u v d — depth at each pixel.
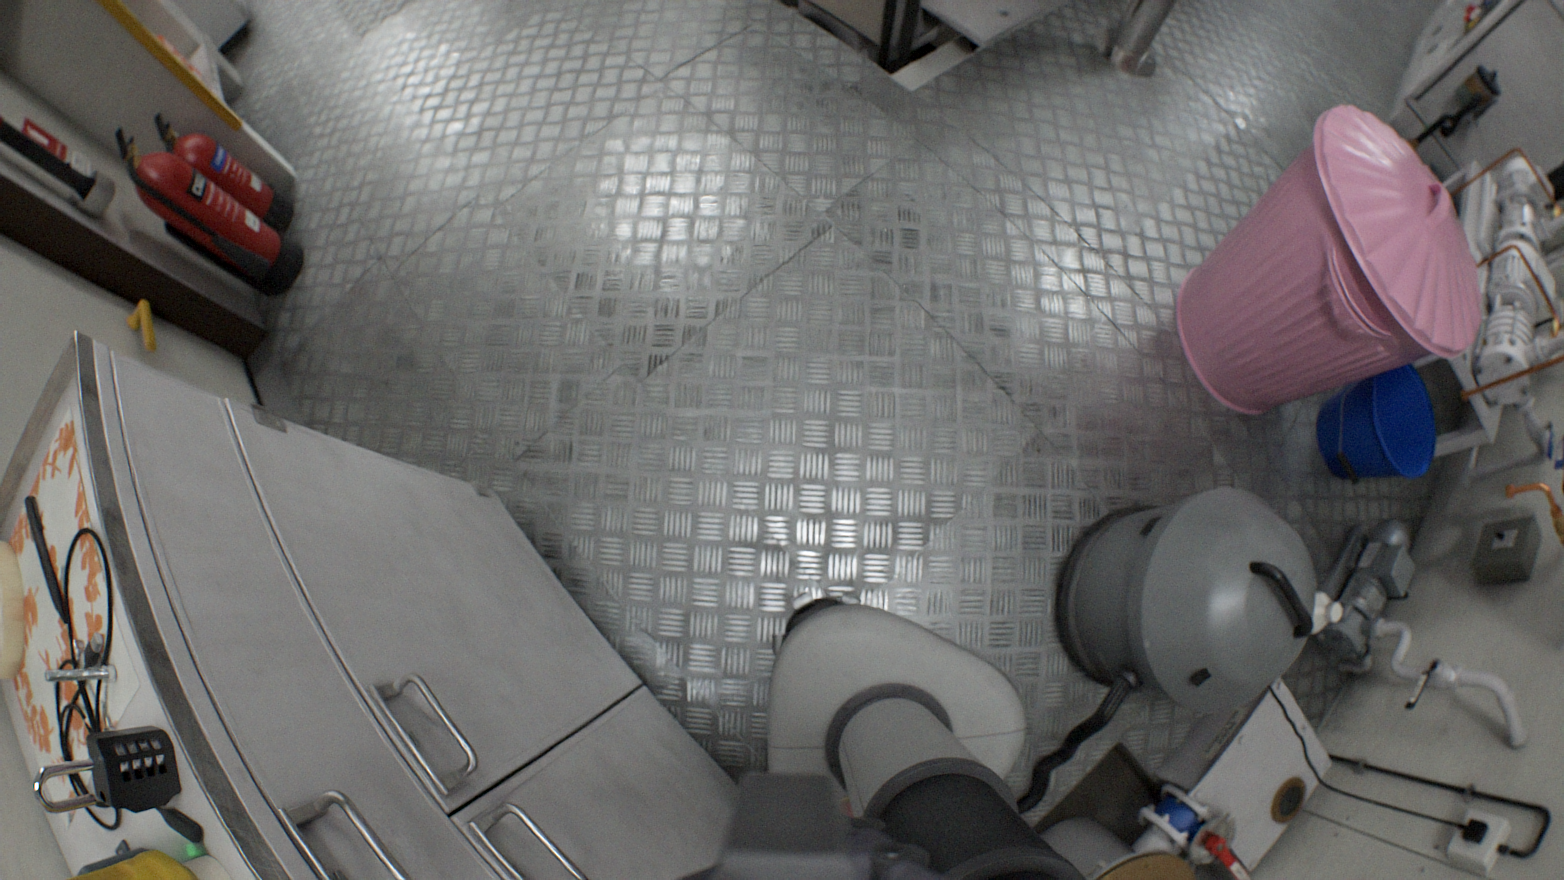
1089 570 0.991
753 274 1.260
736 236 1.280
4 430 0.388
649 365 1.227
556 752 0.600
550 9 1.480
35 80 0.491
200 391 0.414
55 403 0.267
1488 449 0.921
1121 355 1.203
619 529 1.162
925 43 2.112
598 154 1.342
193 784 0.211
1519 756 0.407
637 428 1.201
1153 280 1.239
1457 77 0.968
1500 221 0.799
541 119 1.377
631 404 1.212
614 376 1.225
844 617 0.870
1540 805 0.311
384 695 0.412
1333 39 1.478
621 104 1.374
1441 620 0.810
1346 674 1.018
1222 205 1.283
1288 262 0.784
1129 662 0.829
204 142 0.968
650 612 1.129
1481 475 0.840
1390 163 0.579
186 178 0.853
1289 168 0.775
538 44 1.445
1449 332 0.549
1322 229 0.674
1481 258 0.822
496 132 1.377
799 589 1.130
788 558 1.143
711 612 1.126
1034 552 1.128
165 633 0.235
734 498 1.168
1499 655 0.581
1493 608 0.663
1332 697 1.009
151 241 0.880
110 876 0.125
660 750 0.854
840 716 0.830
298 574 0.419
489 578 0.812
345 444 0.666
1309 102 1.382
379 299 1.290
